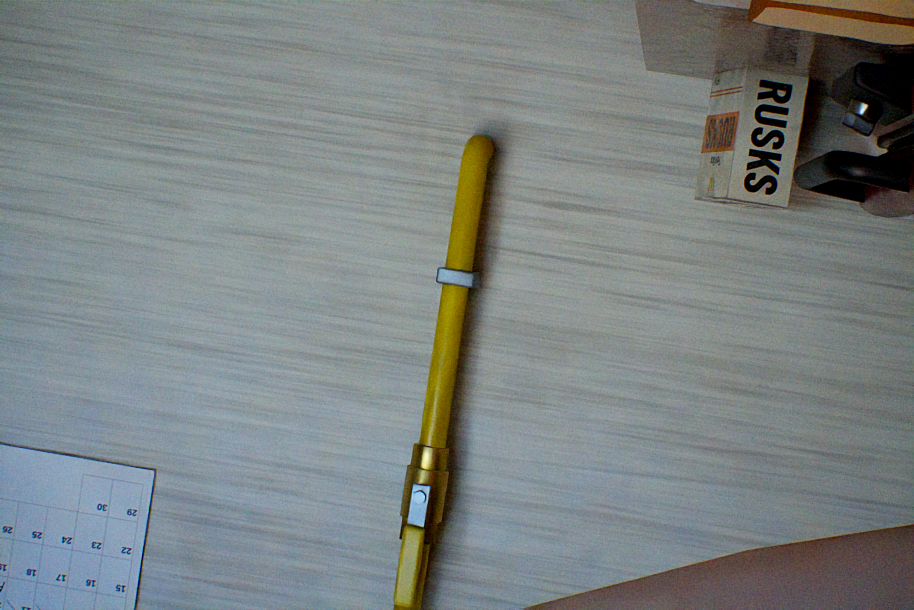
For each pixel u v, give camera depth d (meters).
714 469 2.064
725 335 2.061
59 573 2.135
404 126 2.096
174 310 2.124
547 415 2.082
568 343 2.079
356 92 2.101
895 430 2.044
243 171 2.115
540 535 2.084
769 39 1.666
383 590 2.102
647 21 1.672
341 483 2.106
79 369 2.135
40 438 2.141
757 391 2.058
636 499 2.073
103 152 2.131
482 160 2.038
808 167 1.671
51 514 2.135
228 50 2.115
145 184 2.126
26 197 2.140
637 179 2.070
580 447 2.078
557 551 2.082
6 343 2.144
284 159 2.110
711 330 2.063
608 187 2.073
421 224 2.095
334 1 2.103
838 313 2.049
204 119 2.119
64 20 2.134
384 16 2.097
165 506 2.126
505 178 2.085
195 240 2.121
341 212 2.104
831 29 1.379
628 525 2.074
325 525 2.108
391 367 2.099
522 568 2.086
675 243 2.066
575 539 2.080
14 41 2.141
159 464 2.127
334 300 2.105
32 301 2.141
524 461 2.085
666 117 2.066
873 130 1.817
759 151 1.896
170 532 2.126
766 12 1.346
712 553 2.065
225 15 2.116
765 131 1.895
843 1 1.245
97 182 2.132
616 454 2.074
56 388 2.138
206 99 2.118
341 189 2.104
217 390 2.119
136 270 2.128
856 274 2.047
